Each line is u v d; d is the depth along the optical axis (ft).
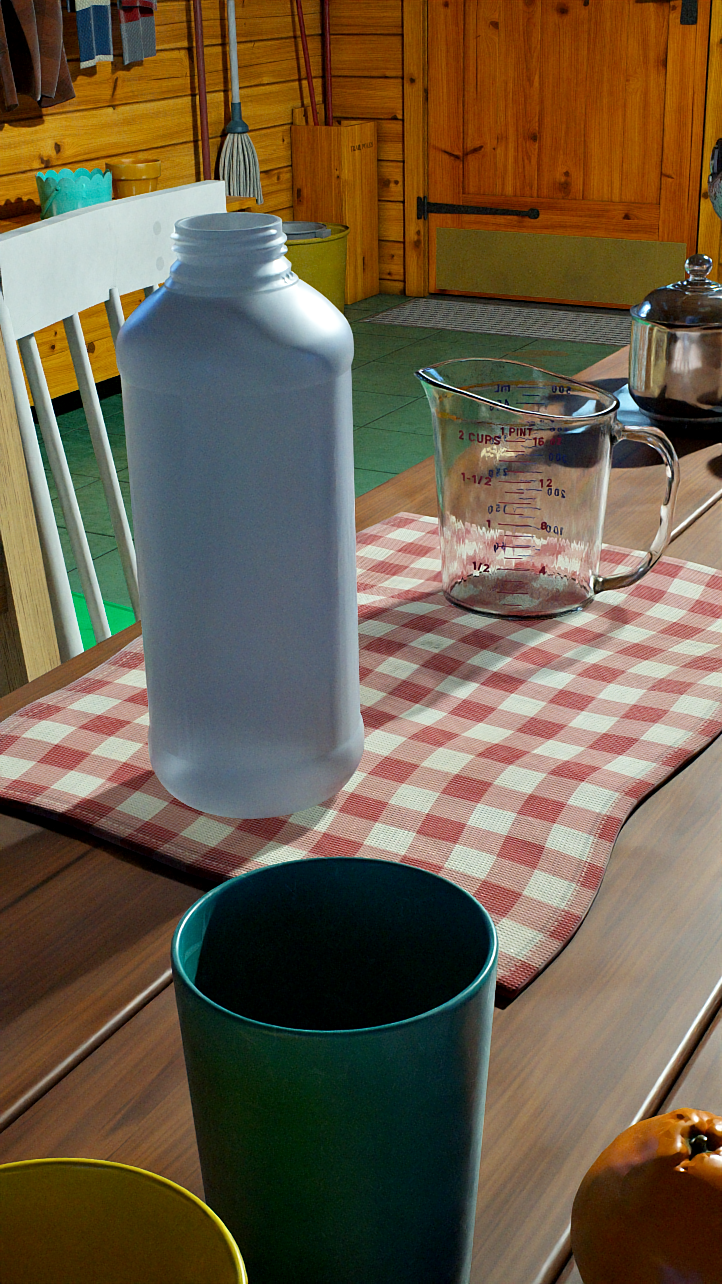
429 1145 1.189
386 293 18.537
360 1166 1.172
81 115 14.615
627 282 17.116
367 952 1.360
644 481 3.456
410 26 17.243
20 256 4.187
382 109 17.792
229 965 1.321
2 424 3.690
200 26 15.533
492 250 17.729
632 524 3.201
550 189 17.214
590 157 16.888
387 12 17.384
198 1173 1.523
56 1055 1.690
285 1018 1.372
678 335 3.664
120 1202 1.007
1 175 13.874
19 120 13.950
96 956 1.856
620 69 16.430
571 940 1.867
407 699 2.460
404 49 17.363
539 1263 1.410
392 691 2.488
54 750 2.316
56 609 4.366
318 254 16.764
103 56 14.201
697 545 3.084
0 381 3.672
